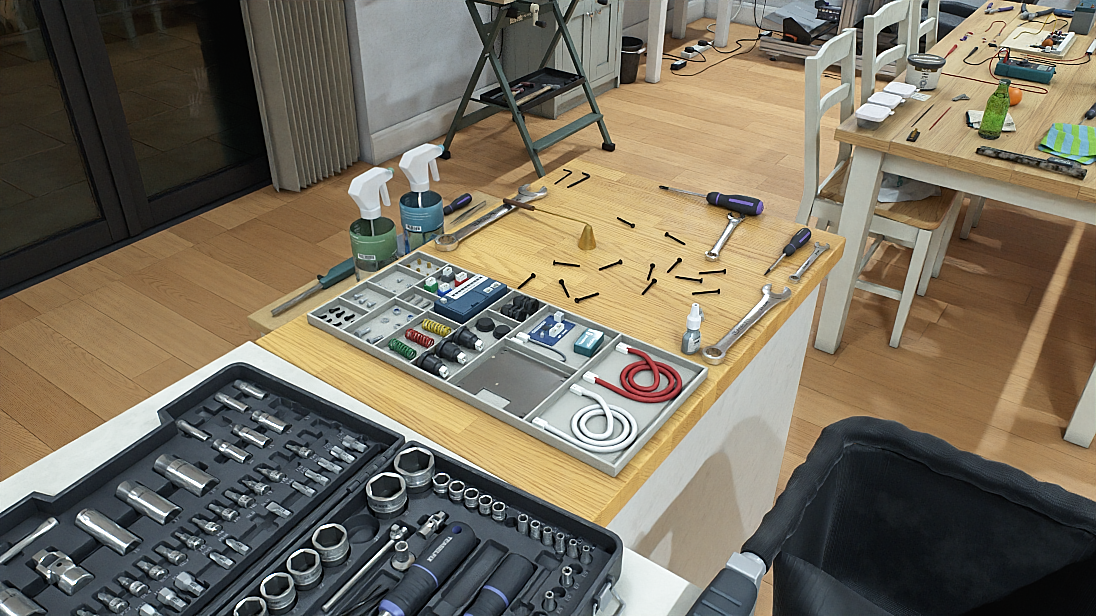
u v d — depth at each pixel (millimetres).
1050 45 2897
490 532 863
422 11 3826
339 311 1242
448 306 1213
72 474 958
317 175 3690
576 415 1044
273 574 790
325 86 3557
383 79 3768
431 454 920
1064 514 898
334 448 957
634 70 4825
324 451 959
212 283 3023
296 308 1495
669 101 4623
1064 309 2940
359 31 3567
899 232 2561
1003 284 3073
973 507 977
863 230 2453
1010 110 2442
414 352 1149
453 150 4034
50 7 2779
